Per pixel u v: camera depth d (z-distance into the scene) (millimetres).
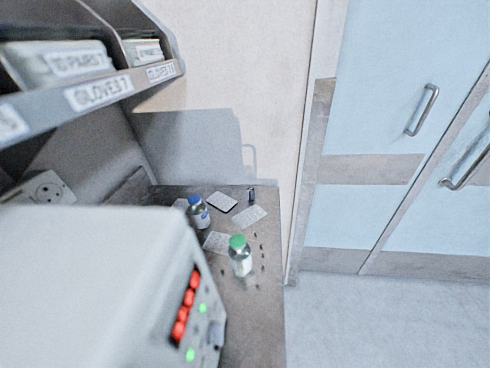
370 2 463
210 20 444
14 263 138
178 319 163
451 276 1142
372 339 996
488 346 937
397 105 598
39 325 104
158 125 634
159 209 173
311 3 405
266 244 476
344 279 1246
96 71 258
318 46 440
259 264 436
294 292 1210
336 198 870
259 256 452
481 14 453
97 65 260
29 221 174
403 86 564
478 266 1051
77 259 136
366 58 533
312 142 590
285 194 758
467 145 649
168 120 618
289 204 790
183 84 541
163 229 152
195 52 488
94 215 172
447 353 930
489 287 1137
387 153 702
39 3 274
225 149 660
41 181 366
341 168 765
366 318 1069
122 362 103
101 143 537
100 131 534
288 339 1026
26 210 187
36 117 183
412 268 1140
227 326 346
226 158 684
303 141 593
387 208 870
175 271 159
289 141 612
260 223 532
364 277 1245
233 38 460
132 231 153
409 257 1076
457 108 583
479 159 614
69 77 226
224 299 383
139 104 595
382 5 464
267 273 418
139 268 126
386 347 966
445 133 628
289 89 516
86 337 98
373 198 843
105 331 100
